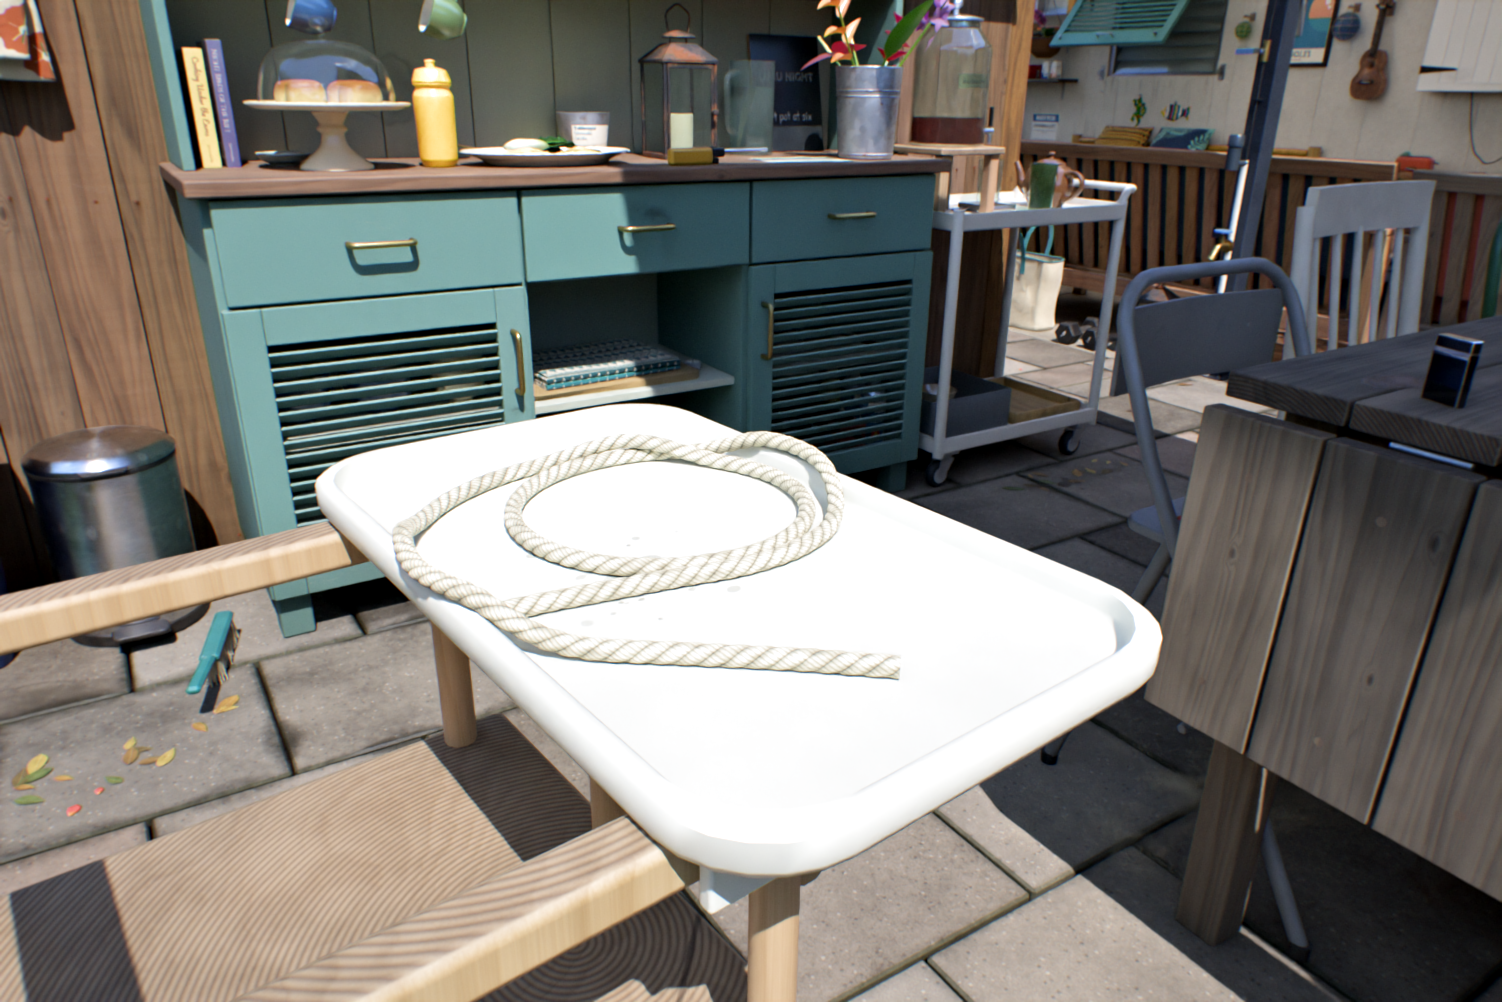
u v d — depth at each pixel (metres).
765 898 0.410
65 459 1.820
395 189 1.782
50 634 0.516
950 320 2.586
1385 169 3.420
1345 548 0.959
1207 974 1.256
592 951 0.535
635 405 0.768
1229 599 1.071
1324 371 1.065
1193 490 1.087
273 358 1.782
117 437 1.897
